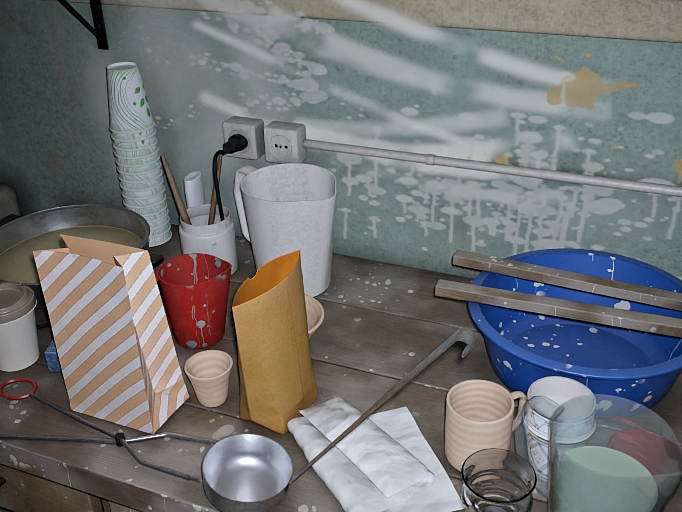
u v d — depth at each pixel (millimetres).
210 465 927
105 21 1399
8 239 1390
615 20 1073
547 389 937
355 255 1422
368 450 943
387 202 1344
